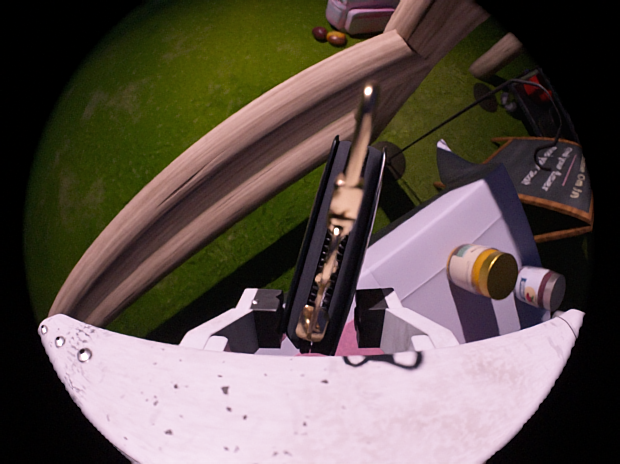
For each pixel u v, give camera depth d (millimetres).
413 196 1157
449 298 425
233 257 1153
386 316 87
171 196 357
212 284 1149
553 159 630
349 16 932
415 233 423
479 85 1116
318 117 381
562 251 1209
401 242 430
